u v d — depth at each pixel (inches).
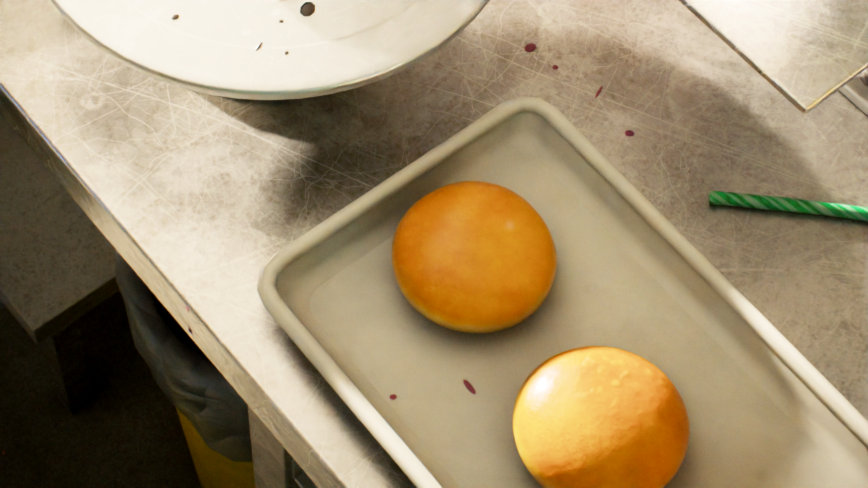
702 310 39.73
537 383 37.37
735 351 39.31
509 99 42.73
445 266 38.49
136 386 76.67
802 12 38.14
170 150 41.50
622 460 36.37
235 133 41.84
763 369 39.01
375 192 40.07
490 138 41.48
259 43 39.22
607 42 43.76
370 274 39.93
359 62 39.10
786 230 41.21
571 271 40.23
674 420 37.02
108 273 70.63
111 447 75.16
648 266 40.35
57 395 76.06
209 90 38.71
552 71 43.22
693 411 38.57
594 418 36.65
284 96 38.80
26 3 43.49
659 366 39.10
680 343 39.42
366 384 38.47
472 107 42.55
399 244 39.15
